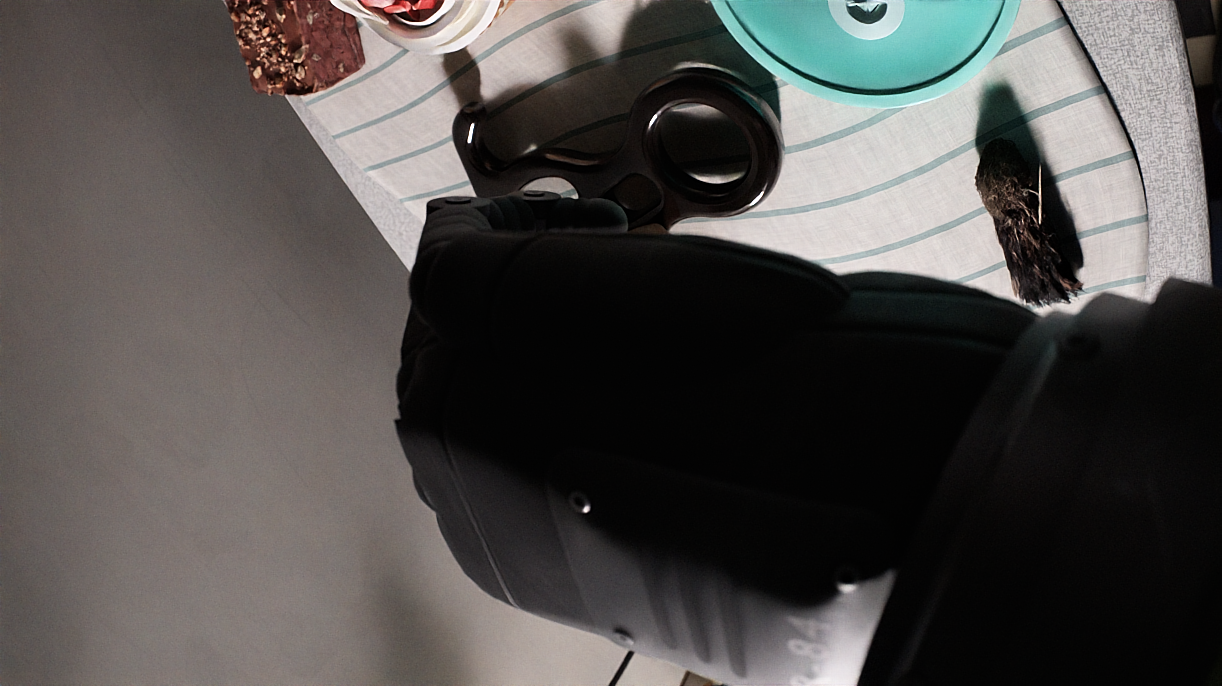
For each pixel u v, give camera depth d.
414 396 0.092
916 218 0.215
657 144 0.232
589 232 0.083
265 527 0.370
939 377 0.056
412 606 0.438
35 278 0.279
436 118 0.286
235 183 0.382
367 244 0.453
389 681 0.412
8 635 0.233
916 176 0.205
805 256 0.248
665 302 0.071
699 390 0.069
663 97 0.213
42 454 0.272
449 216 0.108
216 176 0.372
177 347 0.344
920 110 0.190
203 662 0.320
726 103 0.205
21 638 0.238
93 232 0.309
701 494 0.065
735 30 0.179
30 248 0.278
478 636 0.474
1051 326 0.053
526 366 0.081
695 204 0.236
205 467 0.348
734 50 0.207
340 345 0.429
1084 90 0.156
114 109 0.320
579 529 0.077
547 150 0.257
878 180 0.213
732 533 0.063
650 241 0.076
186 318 0.351
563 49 0.235
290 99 0.323
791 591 0.060
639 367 0.072
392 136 0.305
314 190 0.425
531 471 0.080
